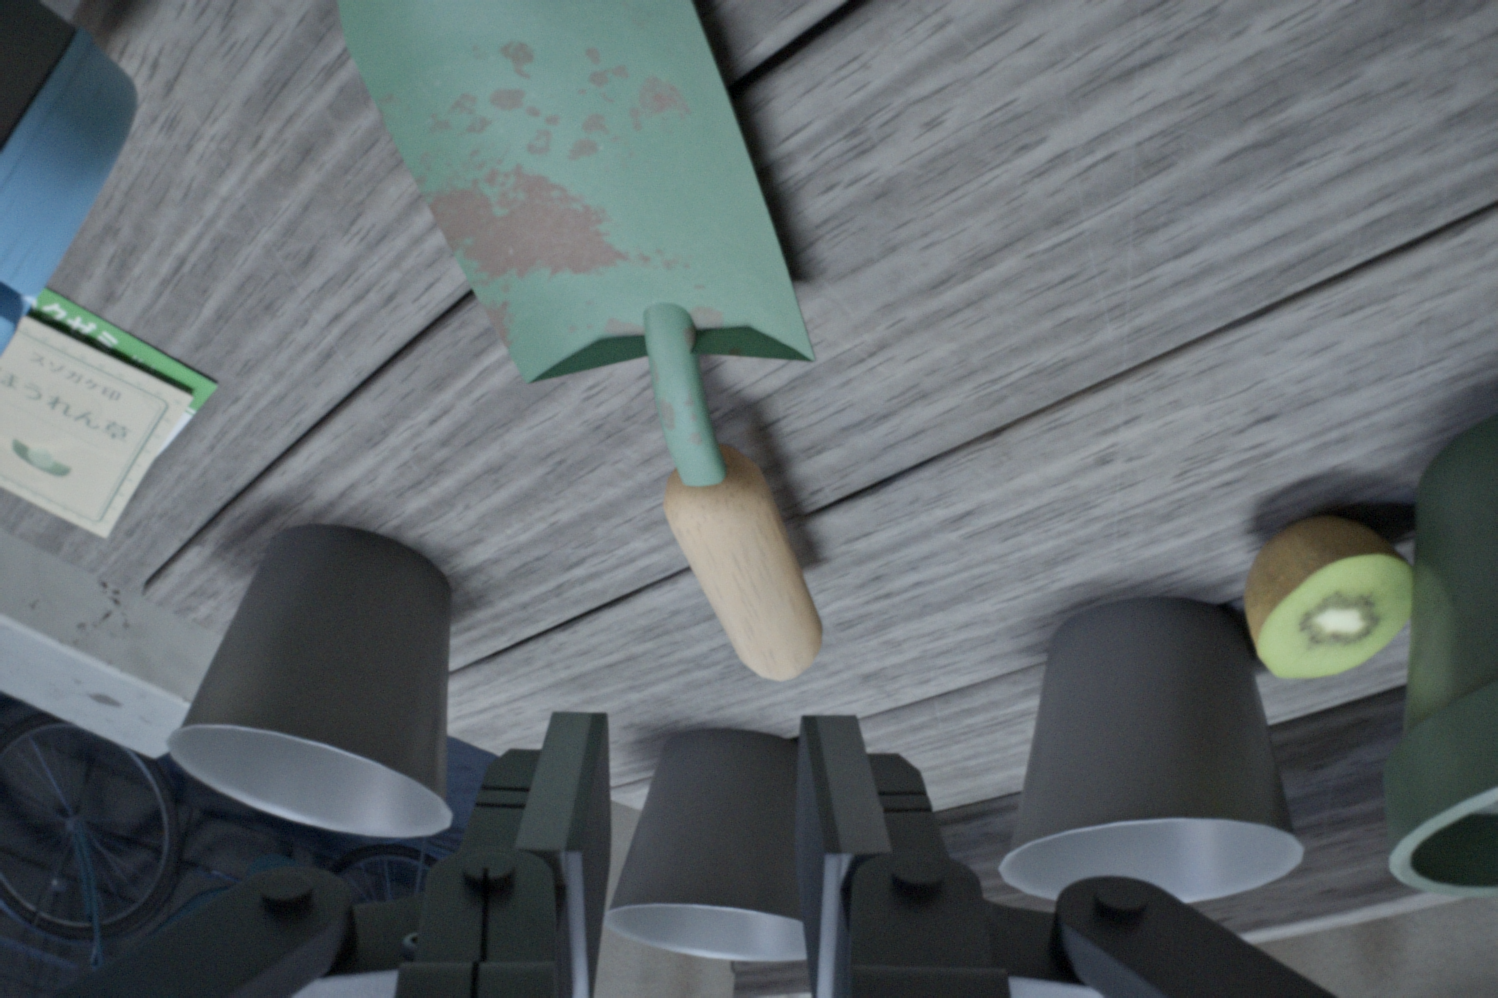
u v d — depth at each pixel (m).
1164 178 0.258
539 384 0.346
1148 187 0.261
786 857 0.514
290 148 0.273
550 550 0.426
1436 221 0.253
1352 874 0.437
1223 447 0.338
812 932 0.132
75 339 0.342
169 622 1.175
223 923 0.100
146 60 0.250
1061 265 0.285
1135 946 0.102
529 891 0.110
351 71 0.253
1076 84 0.239
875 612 0.441
